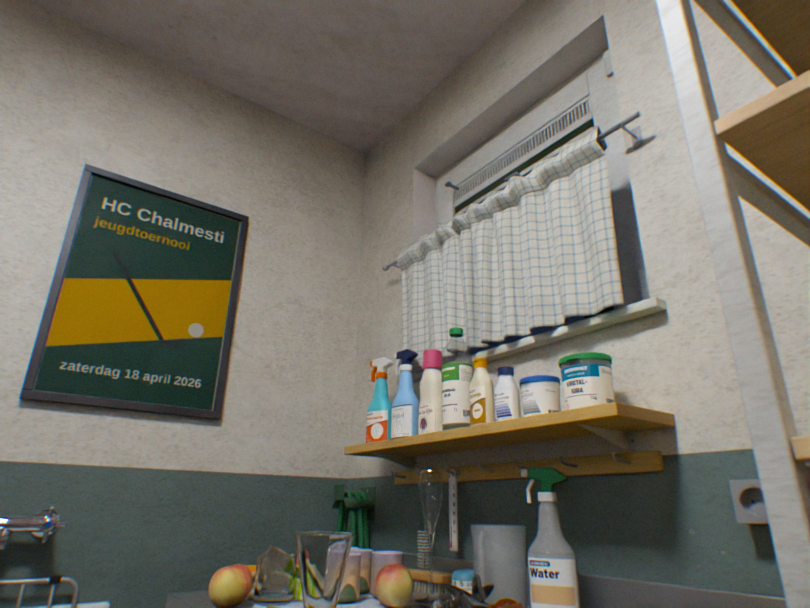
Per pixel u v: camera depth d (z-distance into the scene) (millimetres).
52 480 1323
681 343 974
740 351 472
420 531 1377
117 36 1743
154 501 1442
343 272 2039
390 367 1754
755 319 468
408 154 1983
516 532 1183
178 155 1773
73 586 1259
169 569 1417
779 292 861
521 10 1609
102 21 1690
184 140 1802
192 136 1824
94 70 1686
